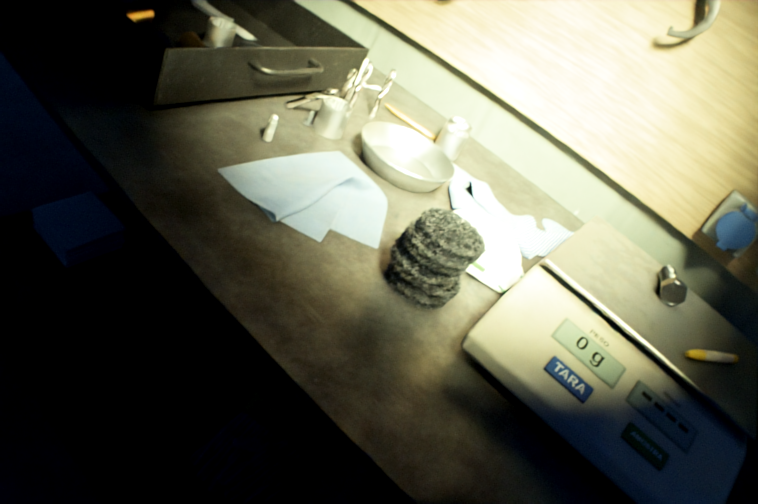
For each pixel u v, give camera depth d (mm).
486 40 942
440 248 531
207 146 626
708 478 458
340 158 738
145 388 1136
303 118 788
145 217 492
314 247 568
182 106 672
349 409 428
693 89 769
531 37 894
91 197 1407
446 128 875
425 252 527
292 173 657
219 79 672
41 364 1059
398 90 1062
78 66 641
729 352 601
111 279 1313
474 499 409
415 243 535
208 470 1042
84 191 1764
